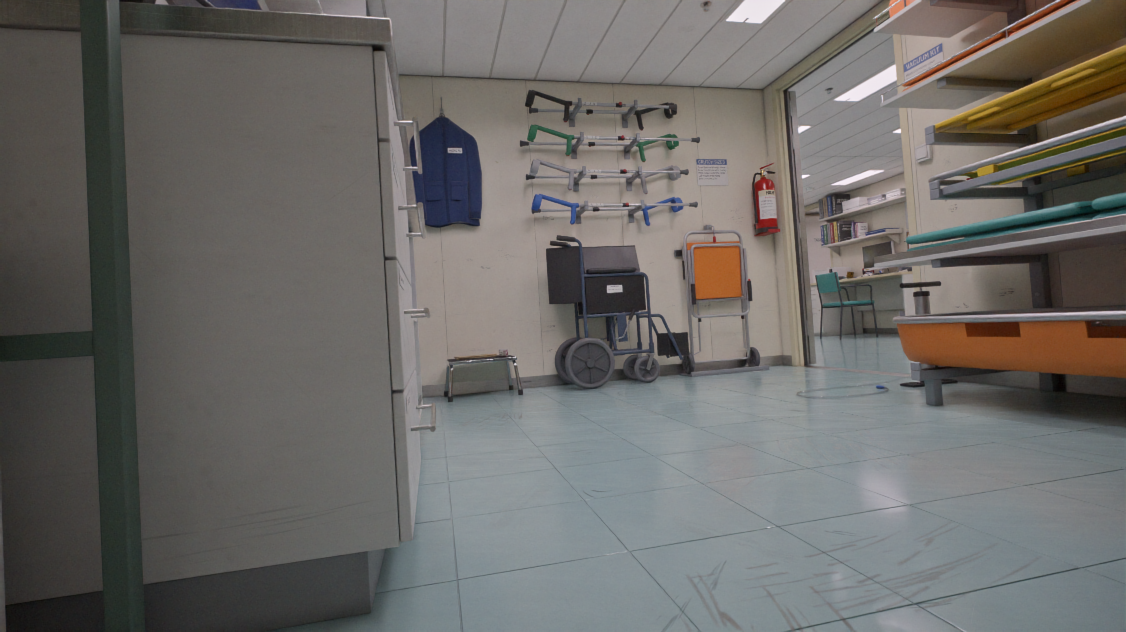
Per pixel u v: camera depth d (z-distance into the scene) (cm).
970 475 122.8
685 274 370.7
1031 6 222.3
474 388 344.0
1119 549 83.6
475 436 203.9
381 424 79.8
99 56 65.8
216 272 75.7
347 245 79.8
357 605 78.2
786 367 377.7
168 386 73.9
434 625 74.4
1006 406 196.8
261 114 77.9
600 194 368.5
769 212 377.9
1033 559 82.1
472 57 326.0
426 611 78.2
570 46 320.3
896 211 699.1
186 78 75.9
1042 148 176.6
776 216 380.3
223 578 74.5
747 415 211.1
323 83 80.0
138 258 73.7
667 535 99.9
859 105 444.5
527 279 354.8
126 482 64.7
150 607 72.5
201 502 74.2
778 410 217.6
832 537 94.5
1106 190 201.2
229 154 76.7
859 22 308.9
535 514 115.6
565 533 104.0
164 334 74.0
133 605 64.5
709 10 291.8
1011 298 236.4
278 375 77.0
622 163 373.0
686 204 361.1
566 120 344.6
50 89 72.2
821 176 677.3
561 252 335.6
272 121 78.2
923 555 85.6
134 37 74.7
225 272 76.0
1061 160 171.1
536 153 359.7
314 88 79.7
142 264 73.8
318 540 77.2
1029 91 181.8
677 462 149.7
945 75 212.6
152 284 73.9
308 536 77.0
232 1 128.9
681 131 384.0
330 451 78.1
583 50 325.9
